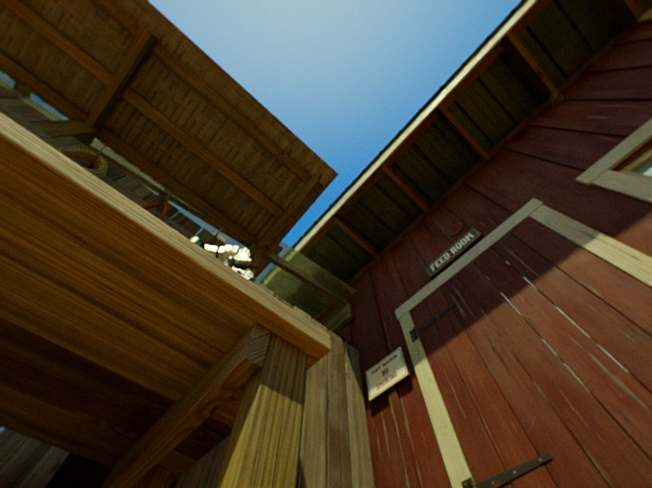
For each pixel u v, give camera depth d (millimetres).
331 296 2560
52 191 350
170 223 1347
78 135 1405
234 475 281
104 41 1486
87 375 487
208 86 1570
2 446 590
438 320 1721
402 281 2287
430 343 1660
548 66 2310
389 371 1753
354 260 3053
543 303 1304
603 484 844
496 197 2011
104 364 477
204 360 476
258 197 1795
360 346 2185
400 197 2777
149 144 1675
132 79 1512
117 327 443
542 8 2150
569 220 1461
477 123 2496
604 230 1315
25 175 341
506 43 2182
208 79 1595
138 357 471
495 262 1661
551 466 953
